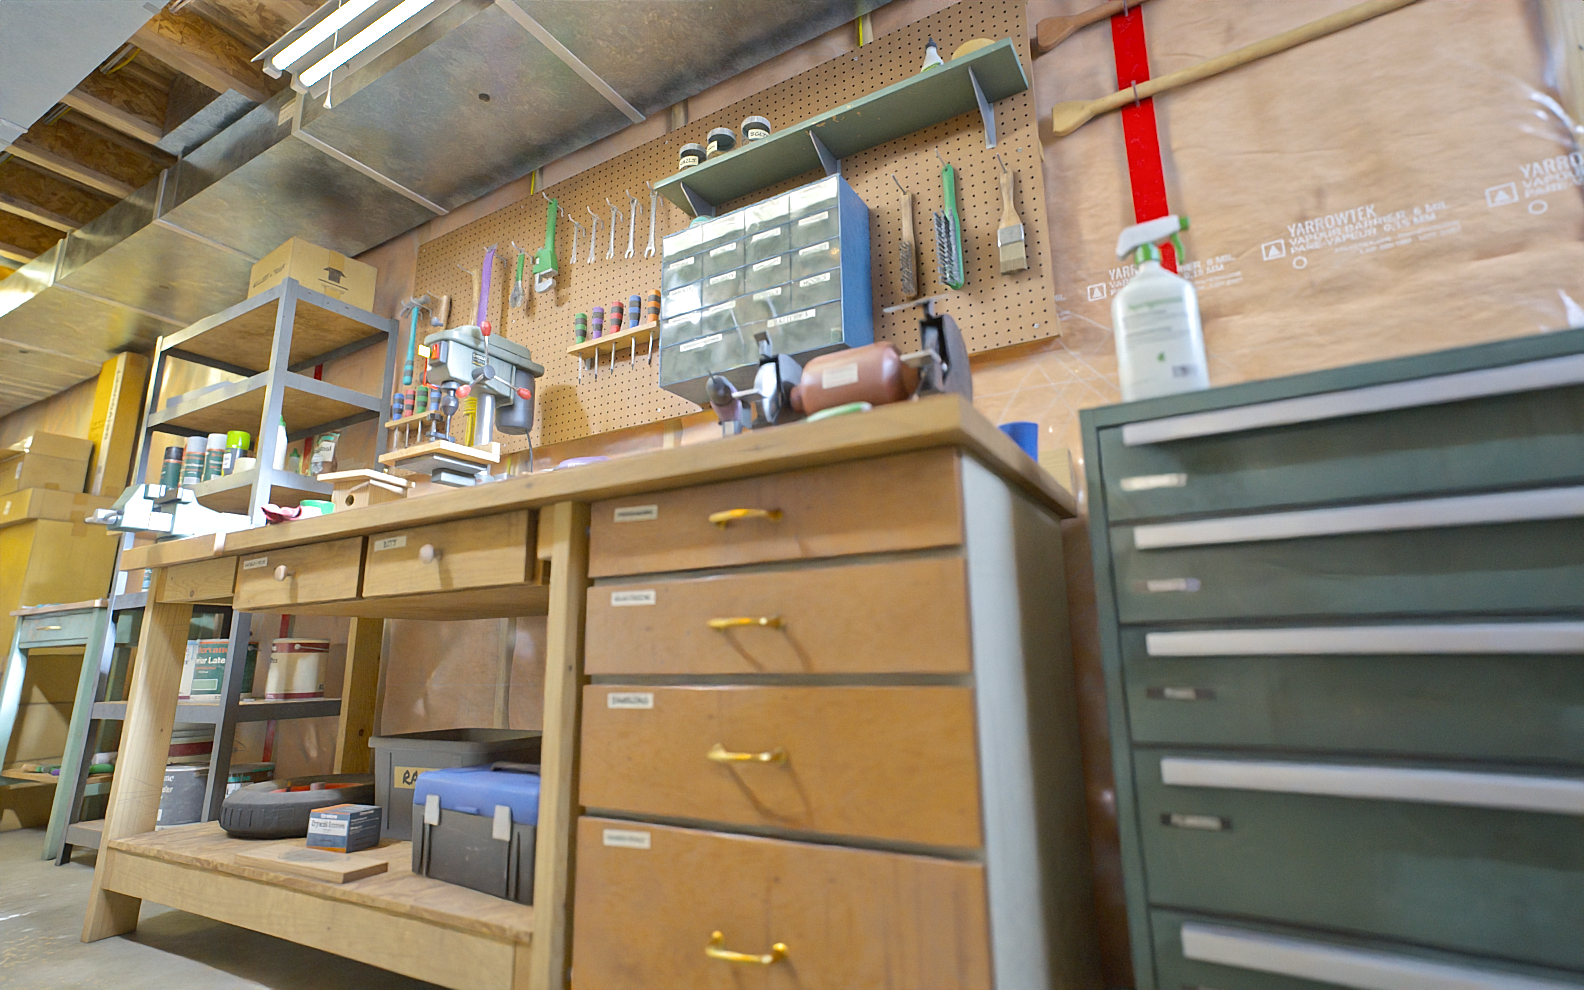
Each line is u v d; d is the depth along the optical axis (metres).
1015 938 0.906
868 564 1.003
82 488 3.757
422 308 2.730
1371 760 0.834
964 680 0.912
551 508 1.277
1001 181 1.649
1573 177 1.233
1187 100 1.546
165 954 1.698
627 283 2.209
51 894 2.197
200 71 2.419
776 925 0.955
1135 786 0.953
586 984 1.085
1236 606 0.922
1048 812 1.109
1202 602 0.941
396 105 2.240
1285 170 1.429
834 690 0.974
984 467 1.042
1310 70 1.434
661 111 2.343
